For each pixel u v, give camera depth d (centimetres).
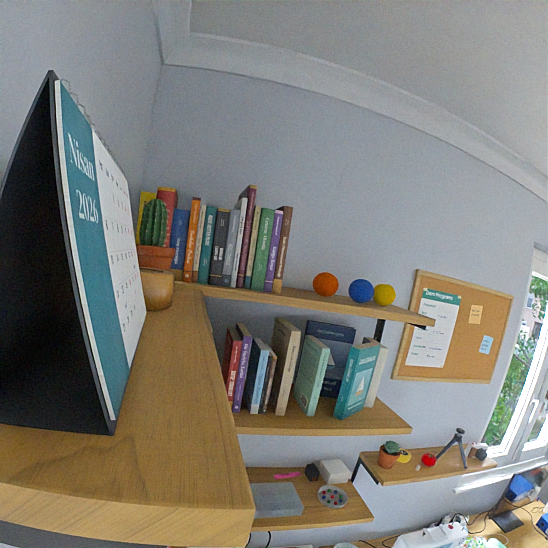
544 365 132.7
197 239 70.7
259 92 81.4
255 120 83.8
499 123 72.6
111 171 19.6
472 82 59.2
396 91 77.9
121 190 23.9
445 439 125.1
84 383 16.7
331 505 94.6
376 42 58.6
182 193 87.5
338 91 81.6
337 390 97.4
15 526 9.4
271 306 99.3
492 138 83.6
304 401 87.2
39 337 20.1
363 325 104.6
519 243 104.0
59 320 24.3
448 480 134.1
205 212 72.1
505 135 77.8
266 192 90.0
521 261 106.3
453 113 79.8
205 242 71.3
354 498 100.7
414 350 108.4
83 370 18.3
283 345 82.5
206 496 10.2
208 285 71.9
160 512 9.5
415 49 55.9
